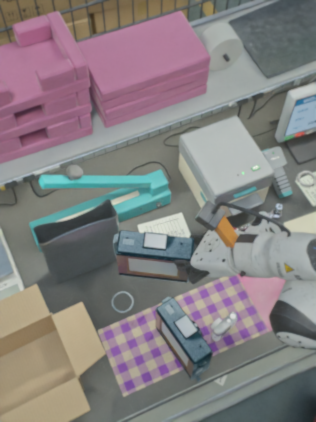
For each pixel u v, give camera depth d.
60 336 1.414
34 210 1.736
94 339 1.386
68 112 1.210
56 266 1.514
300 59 1.388
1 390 1.464
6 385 1.470
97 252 1.551
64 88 1.149
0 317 1.412
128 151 1.844
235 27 1.445
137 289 1.604
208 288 1.602
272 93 2.044
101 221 1.422
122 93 1.233
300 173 1.781
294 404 2.221
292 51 1.401
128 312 1.570
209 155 1.628
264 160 1.617
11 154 1.247
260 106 1.932
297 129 1.743
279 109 1.924
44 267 1.641
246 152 1.632
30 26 1.169
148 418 1.796
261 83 1.374
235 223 1.707
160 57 1.256
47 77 1.106
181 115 1.328
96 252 1.548
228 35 1.323
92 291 1.602
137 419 1.795
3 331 1.412
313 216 1.716
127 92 1.237
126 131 1.306
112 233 1.493
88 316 1.413
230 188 1.573
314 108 1.677
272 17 1.460
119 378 1.481
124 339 1.532
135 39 1.284
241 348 1.518
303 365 2.154
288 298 1.033
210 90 1.365
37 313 1.431
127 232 1.262
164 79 1.252
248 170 1.601
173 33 1.292
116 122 1.304
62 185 1.469
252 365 1.875
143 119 1.323
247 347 1.519
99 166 1.815
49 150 1.281
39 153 1.277
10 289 1.531
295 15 1.462
